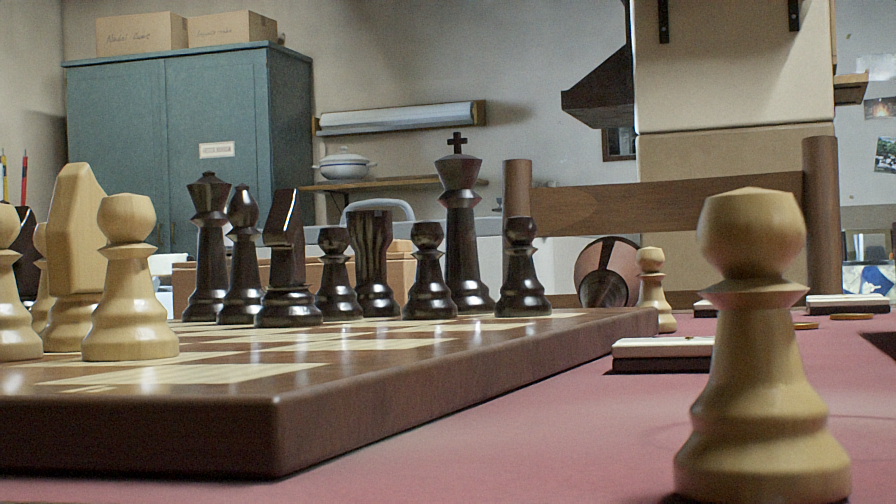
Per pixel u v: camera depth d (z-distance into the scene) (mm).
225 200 600
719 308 167
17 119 6513
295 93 6271
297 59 6315
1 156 6216
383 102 6345
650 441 225
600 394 314
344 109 6411
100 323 300
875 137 5612
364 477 197
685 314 823
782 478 155
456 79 6226
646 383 339
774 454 157
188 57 6088
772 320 163
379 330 418
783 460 156
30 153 6610
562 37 6060
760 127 2381
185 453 199
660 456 207
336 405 215
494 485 185
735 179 1237
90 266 356
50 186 6772
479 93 6188
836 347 453
